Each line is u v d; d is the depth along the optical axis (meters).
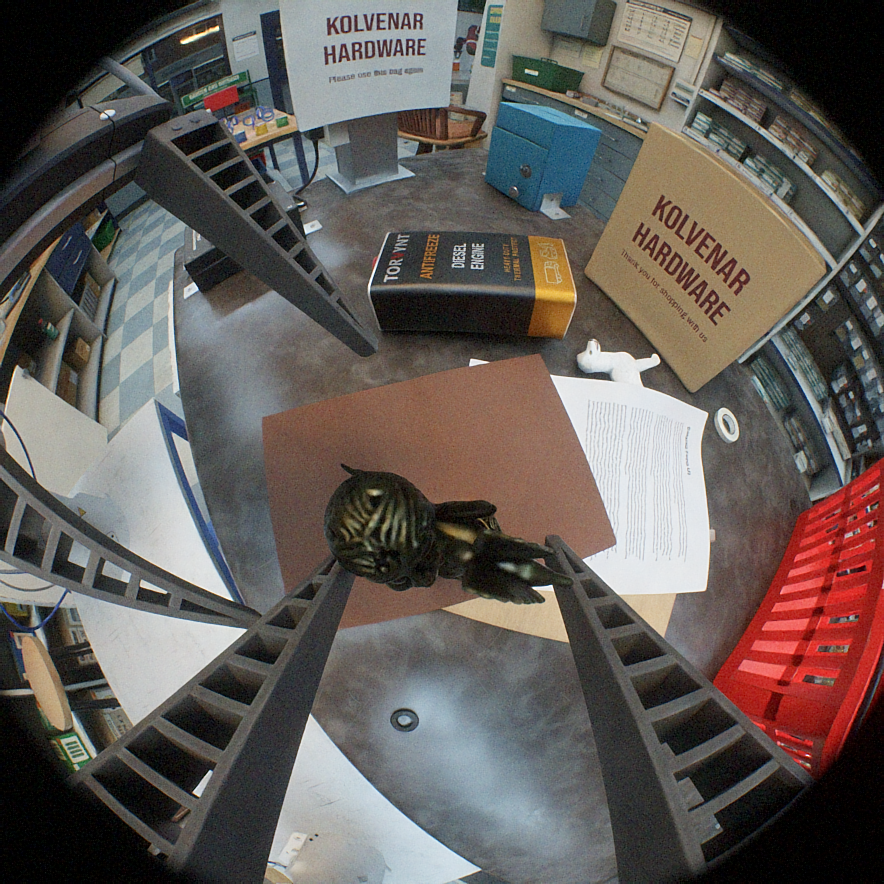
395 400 0.309
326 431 0.295
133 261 1.678
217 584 0.365
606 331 0.360
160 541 0.375
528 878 0.101
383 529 0.070
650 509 0.278
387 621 0.240
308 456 0.286
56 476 0.600
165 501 0.399
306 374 0.317
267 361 0.321
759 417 0.337
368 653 0.228
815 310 0.798
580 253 0.418
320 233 0.407
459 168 0.509
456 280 0.273
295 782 0.255
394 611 0.240
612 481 0.287
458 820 0.158
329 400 0.307
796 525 0.272
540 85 1.131
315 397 0.308
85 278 1.216
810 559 0.196
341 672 0.220
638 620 0.054
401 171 0.485
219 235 0.078
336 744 0.192
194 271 0.323
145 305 1.460
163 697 0.275
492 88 1.315
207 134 0.059
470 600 0.246
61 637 0.484
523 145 0.360
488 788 0.177
